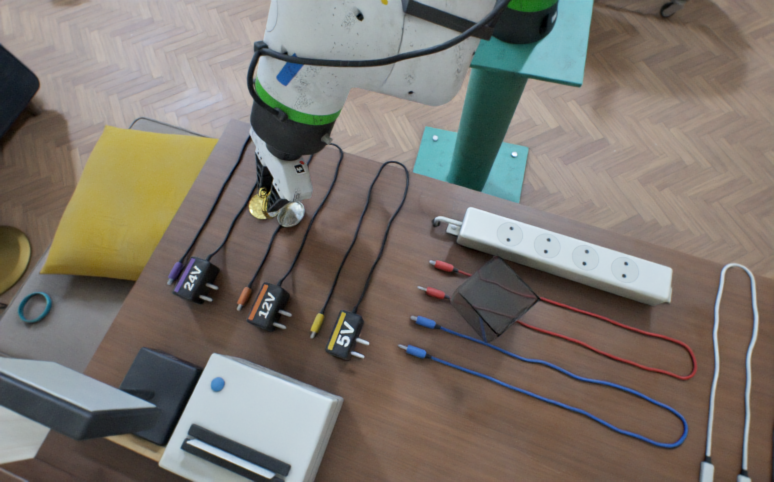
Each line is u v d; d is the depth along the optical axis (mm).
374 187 672
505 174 1502
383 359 577
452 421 546
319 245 640
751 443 526
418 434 542
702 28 1730
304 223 654
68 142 1627
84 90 1716
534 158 1536
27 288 979
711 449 526
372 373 571
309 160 690
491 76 917
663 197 1464
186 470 446
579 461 525
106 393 410
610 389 554
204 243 647
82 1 1900
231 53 1762
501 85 930
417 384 564
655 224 1430
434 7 411
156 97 1692
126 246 899
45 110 1686
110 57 1775
